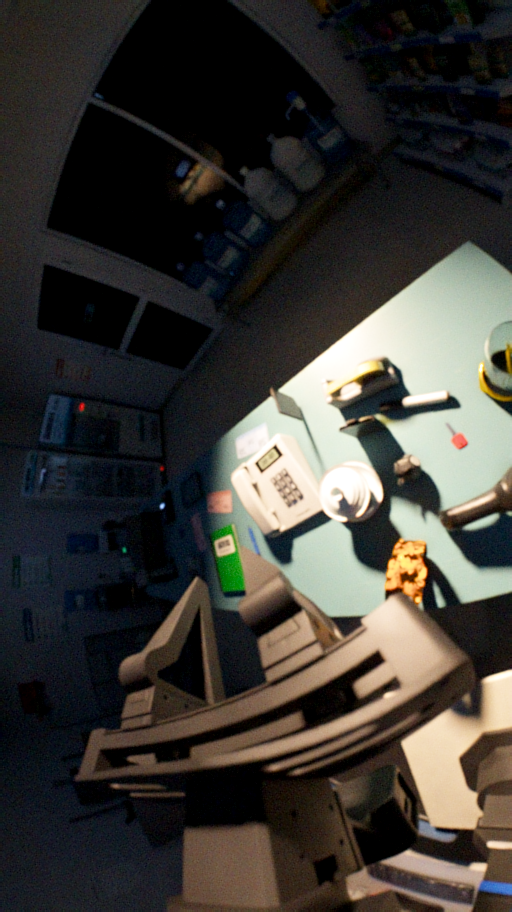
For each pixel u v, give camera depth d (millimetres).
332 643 61
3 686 1253
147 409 3845
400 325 410
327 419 531
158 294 2139
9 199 900
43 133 627
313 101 808
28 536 2339
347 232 1473
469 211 764
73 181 1040
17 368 2321
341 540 460
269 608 67
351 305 1436
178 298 2244
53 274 1602
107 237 1538
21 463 2647
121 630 2454
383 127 906
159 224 1576
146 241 1679
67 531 2709
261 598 71
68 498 2408
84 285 1815
